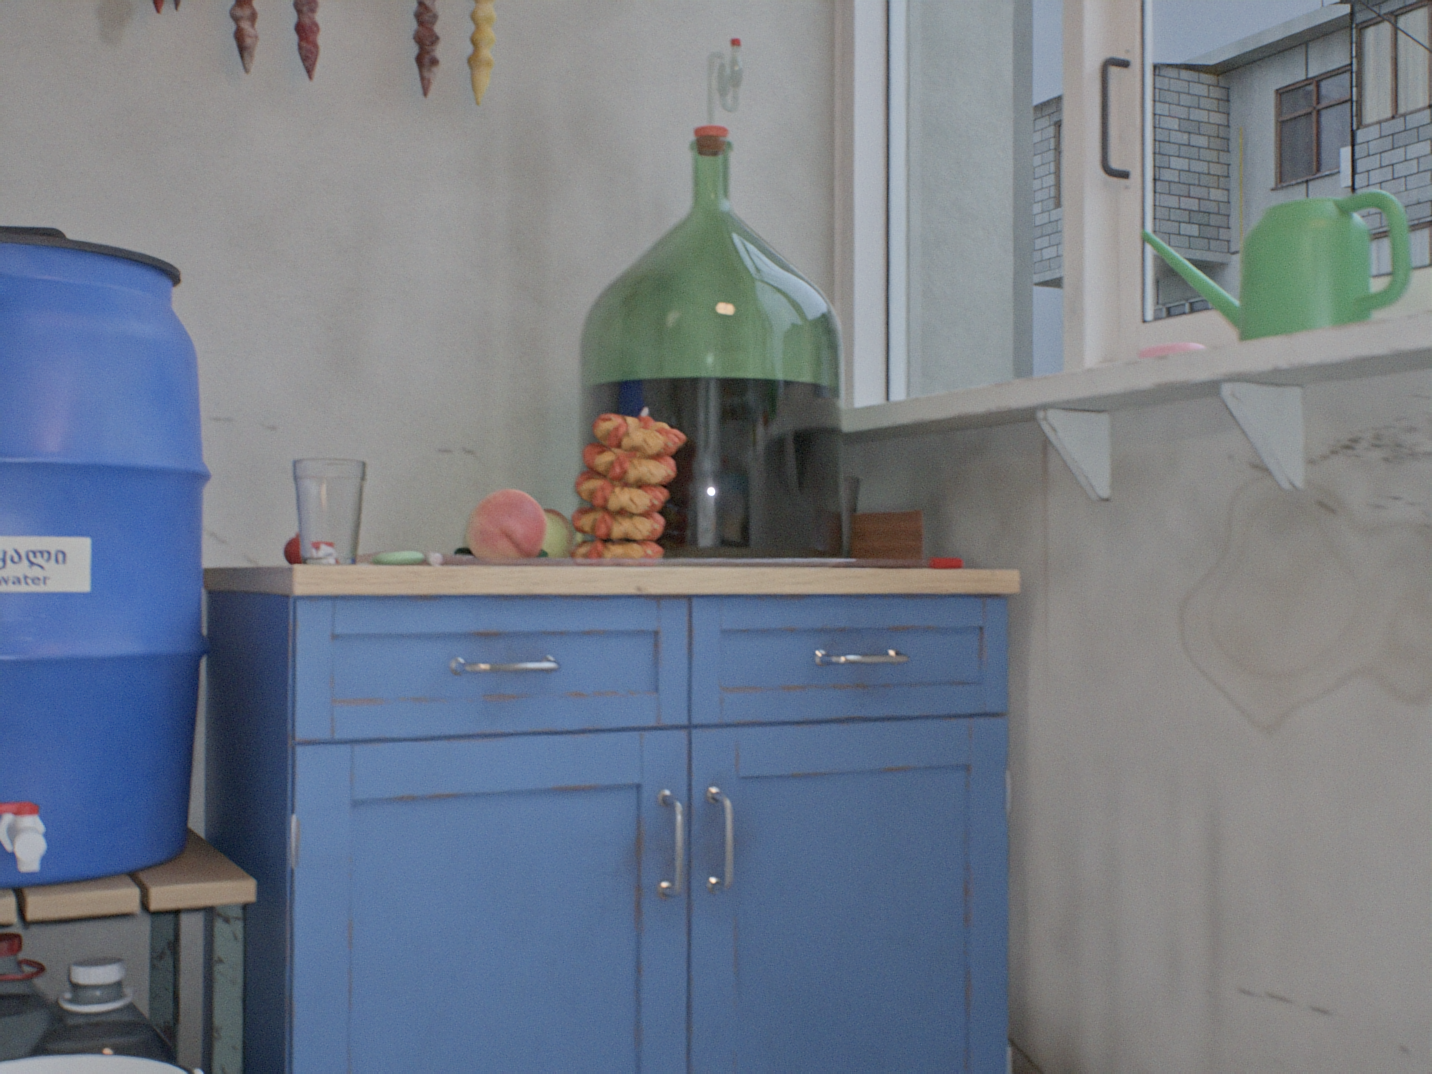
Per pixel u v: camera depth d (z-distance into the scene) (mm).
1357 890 1541
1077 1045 1894
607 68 2239
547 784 1686
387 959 1616
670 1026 1744
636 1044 1735
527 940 1682
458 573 1632
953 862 1920
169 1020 1930
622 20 2251
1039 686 1964
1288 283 1500
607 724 1718
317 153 2059
